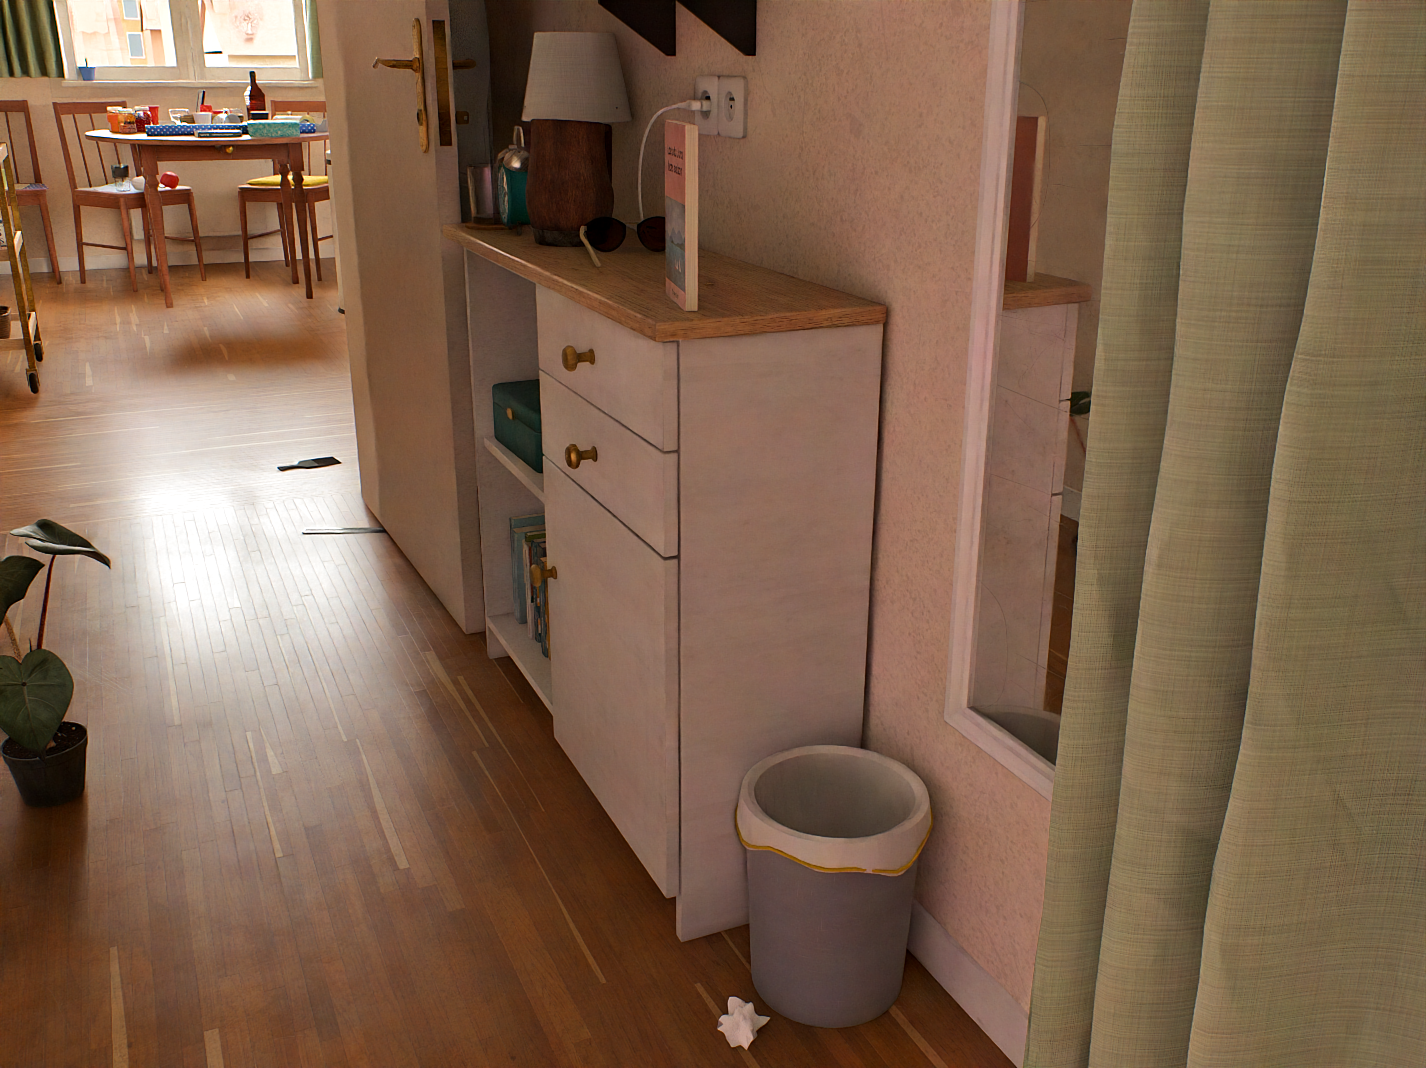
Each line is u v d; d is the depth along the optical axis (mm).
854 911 1446
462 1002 1548
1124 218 693
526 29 2571
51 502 3281
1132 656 787
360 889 1758
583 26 2278
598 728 1790
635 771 1667
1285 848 682
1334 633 644
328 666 2404
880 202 1483
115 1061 1453
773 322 1419
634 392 1480
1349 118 561
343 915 1704
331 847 1851
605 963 1617
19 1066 1445
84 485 3413
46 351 4971
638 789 1666
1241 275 652
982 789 1457
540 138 1861
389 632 2549
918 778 1533
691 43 1884
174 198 6354
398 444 2814
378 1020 1518
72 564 2880
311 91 7087
